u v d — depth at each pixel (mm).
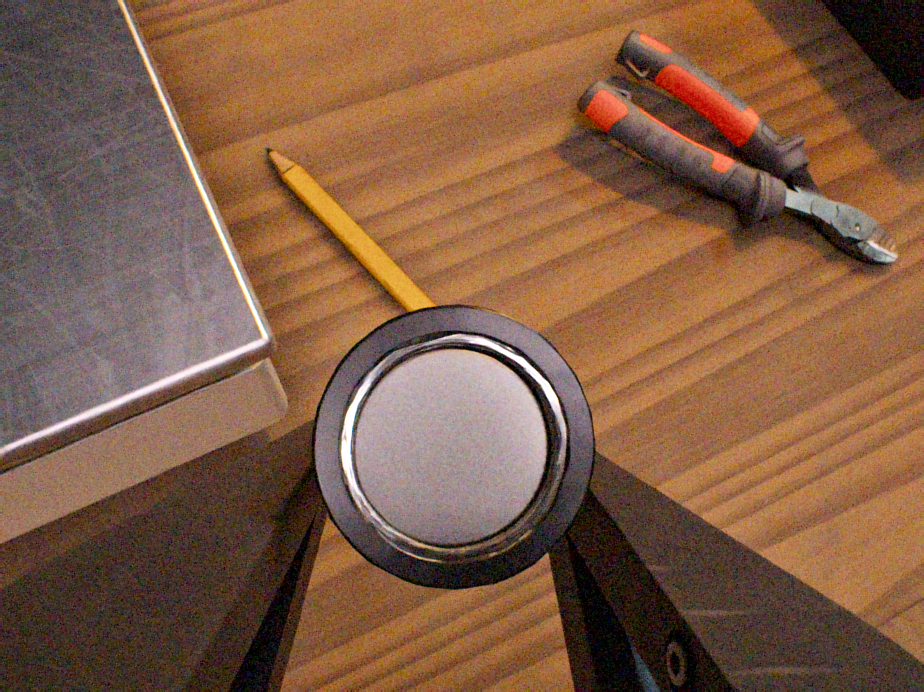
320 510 109
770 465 386
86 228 282
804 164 424
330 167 426
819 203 424
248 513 82
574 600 103
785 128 454
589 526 98
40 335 268
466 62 455
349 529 78
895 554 375
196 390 290
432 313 79
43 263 277
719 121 434
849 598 367
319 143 430
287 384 384
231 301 277
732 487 381
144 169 292
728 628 70
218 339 272
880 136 457
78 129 296
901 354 411
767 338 409
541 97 450
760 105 458
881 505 383
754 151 430
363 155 429
